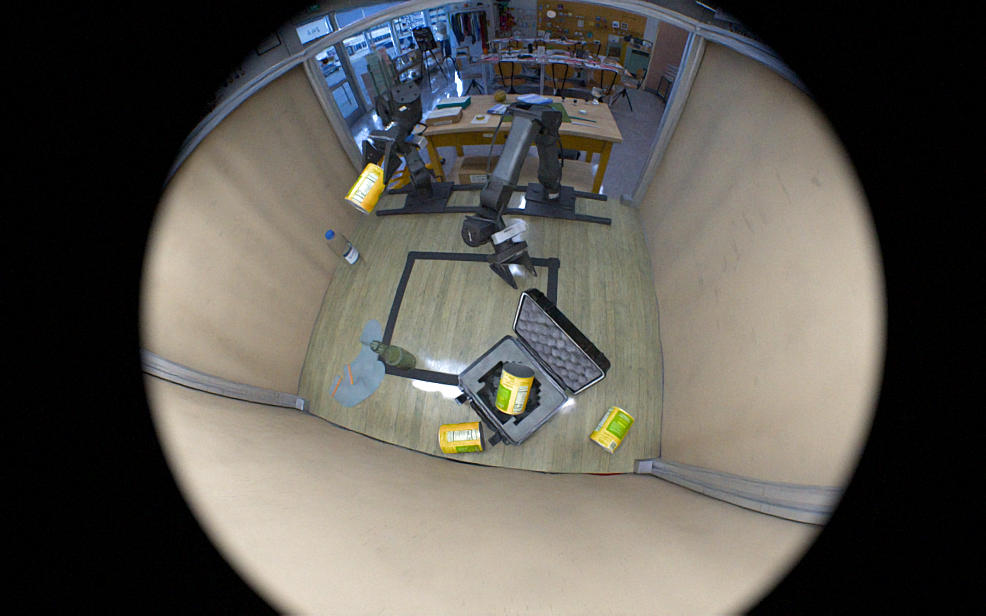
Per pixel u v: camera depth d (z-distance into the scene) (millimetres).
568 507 332
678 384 547
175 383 169
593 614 85
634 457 558
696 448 408
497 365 621
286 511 127
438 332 707
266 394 470
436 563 148
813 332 172
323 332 720
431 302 744
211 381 280
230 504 77
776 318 253
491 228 583
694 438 425
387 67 1464
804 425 156
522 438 534
